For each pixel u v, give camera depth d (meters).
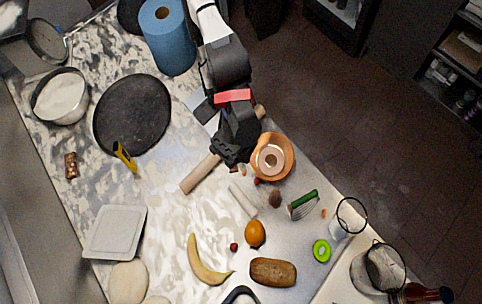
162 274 0.858
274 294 0.820
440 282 1.617
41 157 1.040
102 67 1.193
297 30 2.431
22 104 1.140
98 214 0.930
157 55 1.068
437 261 1.660
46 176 0.990
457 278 1.620
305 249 0.863
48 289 0.620
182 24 1.004
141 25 1.000
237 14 2.544
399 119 2.041
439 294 0.572
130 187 0.974
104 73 1.180
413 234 1.726
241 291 0.951
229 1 2.615
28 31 1.064
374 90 2.148
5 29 1.003
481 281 1.608
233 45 0.501
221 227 0.903
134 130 1.061
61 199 0.971
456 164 1.885
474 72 1.674
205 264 0.862
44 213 0.813
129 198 0.959
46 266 0.665
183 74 1.154
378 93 2.135
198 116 1.037
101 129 1.070
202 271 0.820
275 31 2.405
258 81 2.240
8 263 0.602
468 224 1.731
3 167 0.759
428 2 1.630
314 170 0.961
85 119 1.095
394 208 1.794
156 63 1.132
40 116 1.020
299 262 0.850
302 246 0.867
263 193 0.939
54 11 2.327
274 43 2.386
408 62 1.939
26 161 0.914
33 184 0.861
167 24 0.995
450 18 1.582
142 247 0.893
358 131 2.021
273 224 0.898
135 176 0.989
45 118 1.016
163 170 0.992
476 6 1.493
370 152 1.953
